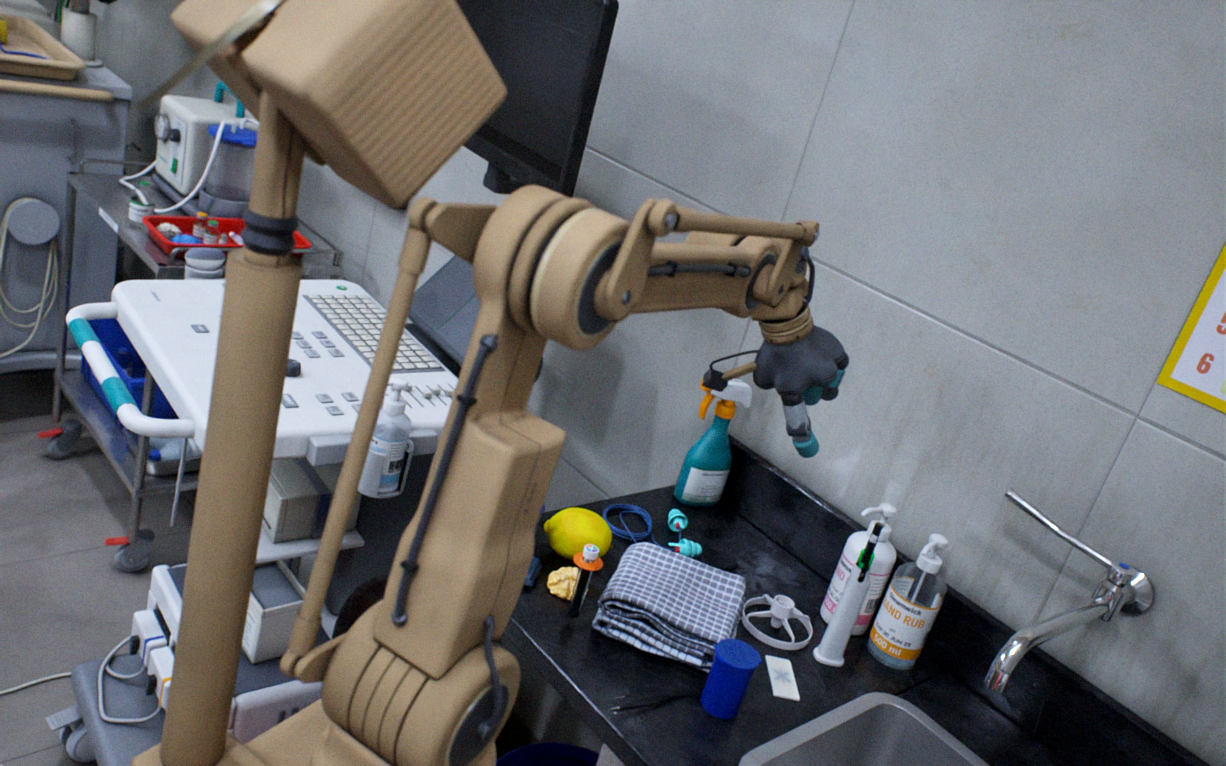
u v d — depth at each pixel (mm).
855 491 1581
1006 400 1395
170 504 2812
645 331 1892
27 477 2771
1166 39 1227
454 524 772
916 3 1454
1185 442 1240
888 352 1522
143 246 2287
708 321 1777
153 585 1948
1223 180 1193
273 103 719
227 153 2564
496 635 842
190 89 3325
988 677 1111
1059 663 1360
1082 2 1292
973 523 1443
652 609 1297
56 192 2777
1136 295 1267
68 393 2722
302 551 1750
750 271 990
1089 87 1292
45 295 2875
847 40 1538
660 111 1827
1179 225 1228
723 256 935
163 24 3440
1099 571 1323
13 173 2695
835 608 1394
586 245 701
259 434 811
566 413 2075
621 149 1906
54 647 2257
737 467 1722
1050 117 1328
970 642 1435
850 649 1452
